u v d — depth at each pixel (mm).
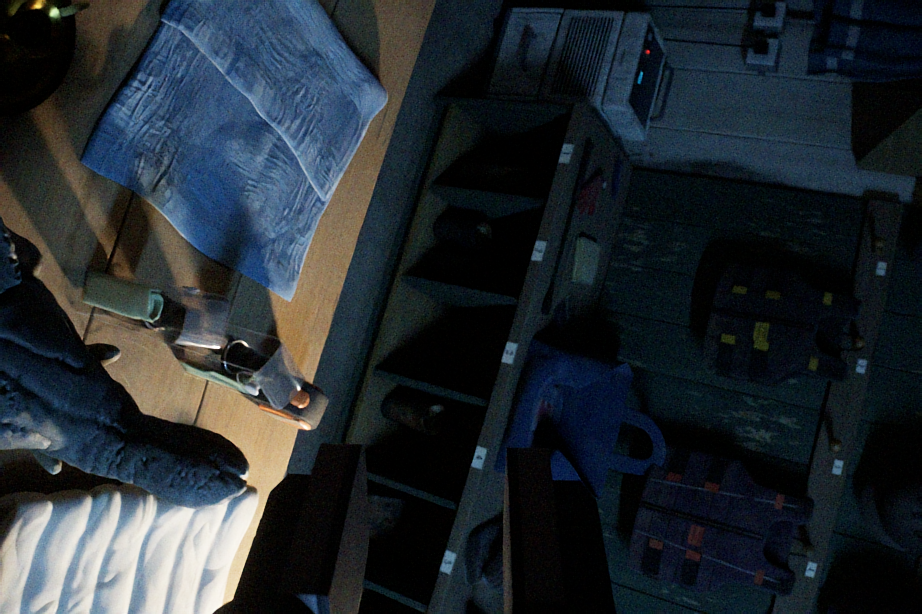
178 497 416
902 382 1977
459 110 2355
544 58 2422
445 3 2336
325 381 2200
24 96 554
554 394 2166
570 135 2117
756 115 2350
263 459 844
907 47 1811
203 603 770
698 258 2309
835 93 2254
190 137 688
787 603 1955
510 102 2246
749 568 1926
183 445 420
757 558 1923
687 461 2080
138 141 645
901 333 2006
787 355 2008
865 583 1899
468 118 2402
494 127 2430
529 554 112
